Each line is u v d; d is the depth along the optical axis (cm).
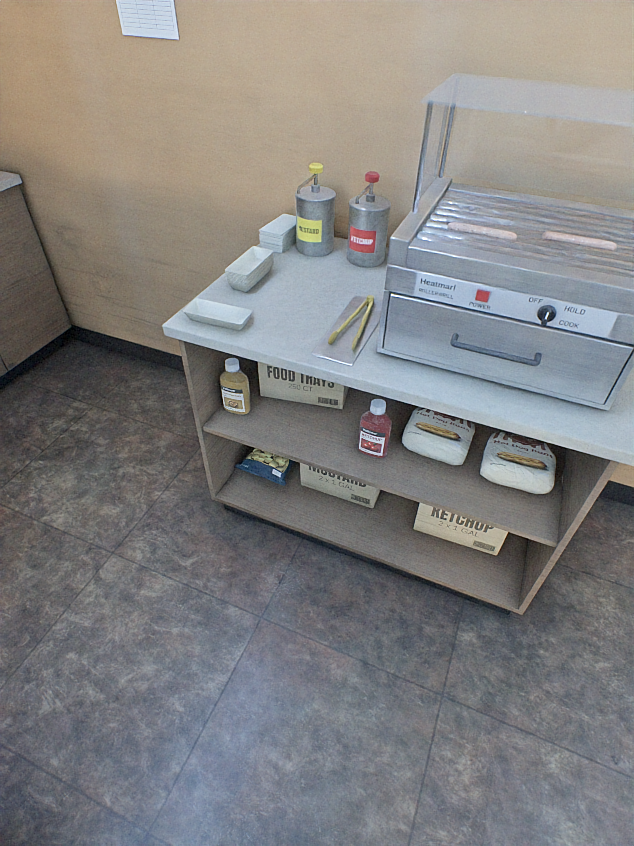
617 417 112.2
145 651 159.7
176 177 191.1
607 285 95.5
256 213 187.5
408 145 152.6
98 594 173.2
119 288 241.9
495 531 165.1
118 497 203.2
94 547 186.4
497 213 120.0
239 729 144.4
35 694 150.1
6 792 132.9
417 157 153.7
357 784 135.5
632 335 99.5
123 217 213.4
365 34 139.1
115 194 207.4
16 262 231.2
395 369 123.4
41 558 182.7
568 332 104.3
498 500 145.2
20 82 191.4
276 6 143.1
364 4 135.0
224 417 168.2
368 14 136.0
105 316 259.2
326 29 141.9
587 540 192.4
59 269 250.2
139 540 188.9
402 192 162.0
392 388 118.4
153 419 236.3
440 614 170.2
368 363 124.9
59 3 166.7
